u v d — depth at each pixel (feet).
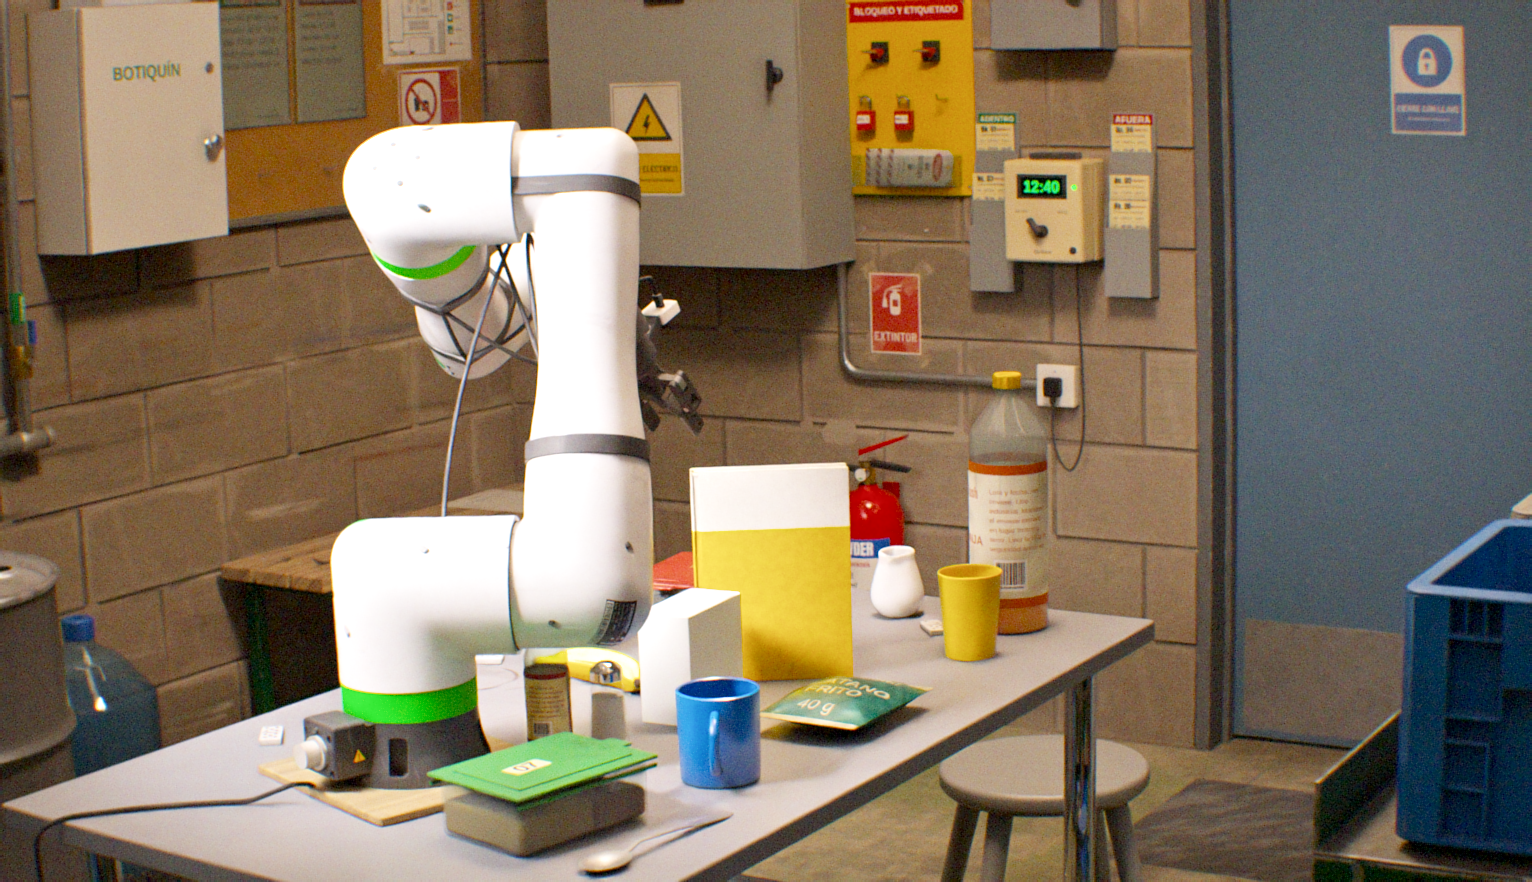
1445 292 14.542
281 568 15.515
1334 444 15.127
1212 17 14.873
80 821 7.284
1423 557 14.899
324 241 16.442
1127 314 15.429
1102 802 10.308
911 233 16.219
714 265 16.272
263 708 15.988
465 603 7.401
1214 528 15.365
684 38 16.108
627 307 7.683
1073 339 15.675
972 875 13.489
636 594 7.469
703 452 17.451
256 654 15.937
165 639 15.403
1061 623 9.447
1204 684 15.521
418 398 17.404
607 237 7.659
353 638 7.483
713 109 16.073
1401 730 6.017
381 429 17.080
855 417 16.696
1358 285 14.862
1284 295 15.157
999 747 11.028
